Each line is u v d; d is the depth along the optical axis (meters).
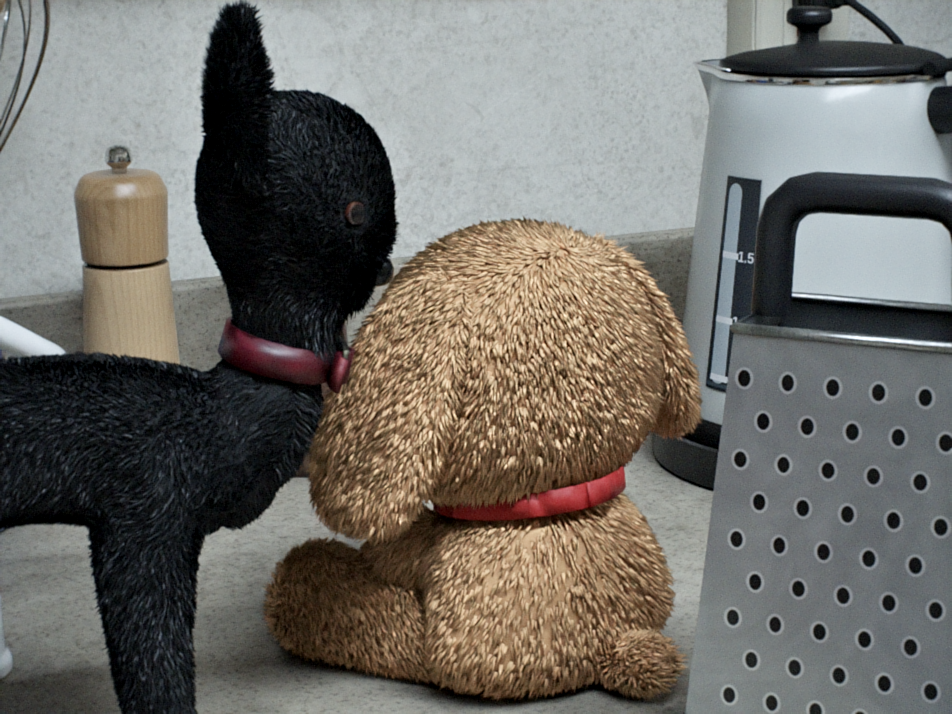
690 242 1.175
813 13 0.948
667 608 0.749
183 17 1.040
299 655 0.753
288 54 1.070
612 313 0.700
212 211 0.567
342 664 0.748
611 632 0.708
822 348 0.590
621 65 1.162
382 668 0.735
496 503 0.696
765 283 0.615
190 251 1.071
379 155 0.575
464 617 0.695
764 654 0.616
